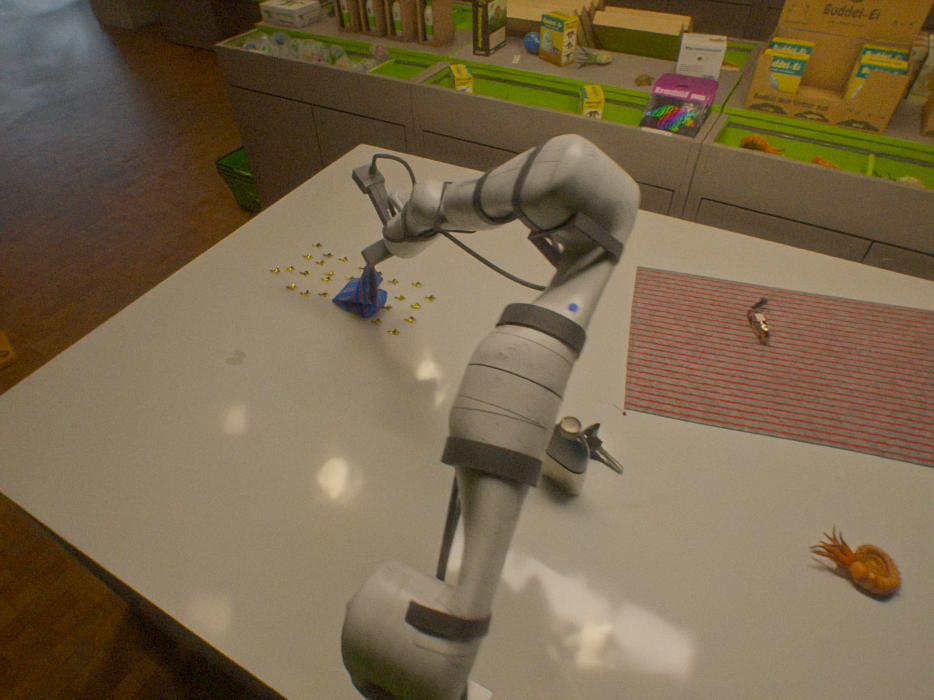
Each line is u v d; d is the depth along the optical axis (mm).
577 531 848
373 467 938
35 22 5699
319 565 821
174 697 1353
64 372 1111
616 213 522
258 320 1206
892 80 1292
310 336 1167
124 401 1054
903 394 1012
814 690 689
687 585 786
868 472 905
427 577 473
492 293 1250
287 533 858
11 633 1465
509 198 559
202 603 785
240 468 943
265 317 1213
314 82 1926
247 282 1301
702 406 1005
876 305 1184
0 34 5437
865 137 1389
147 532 864
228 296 1267
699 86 1513
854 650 720
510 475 454
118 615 1494
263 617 770
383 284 1283
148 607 1508
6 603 1521
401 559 824
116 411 1037
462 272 1307
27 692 1365
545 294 532
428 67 1910
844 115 1384
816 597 769
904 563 798
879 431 956
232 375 1094
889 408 991
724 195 1448
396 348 1135
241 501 898
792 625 744
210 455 963
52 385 1087
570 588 788
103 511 891
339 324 1191
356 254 1368
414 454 954
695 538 835
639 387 1041
